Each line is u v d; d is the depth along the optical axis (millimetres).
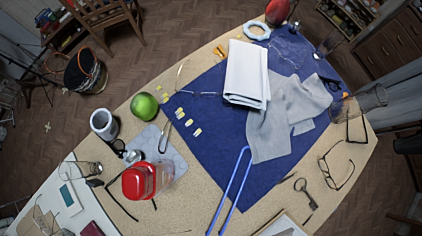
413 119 261
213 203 401
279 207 392
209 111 449
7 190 1051
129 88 1284
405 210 909
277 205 394
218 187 410
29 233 347
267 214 389
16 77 1173
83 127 1220
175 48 1356
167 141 435
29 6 800
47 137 1205
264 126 411
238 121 442
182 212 397
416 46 575
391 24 700
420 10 405
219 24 1413
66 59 1370
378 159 1093
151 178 238
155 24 1434
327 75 472
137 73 1312
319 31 1418
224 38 506
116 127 422
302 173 411
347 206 1019
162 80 476
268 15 461
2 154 1158
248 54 430
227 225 386
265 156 418
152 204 401
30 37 1043
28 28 961
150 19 1455
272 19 464
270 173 410
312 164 415
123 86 1290
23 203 1031
